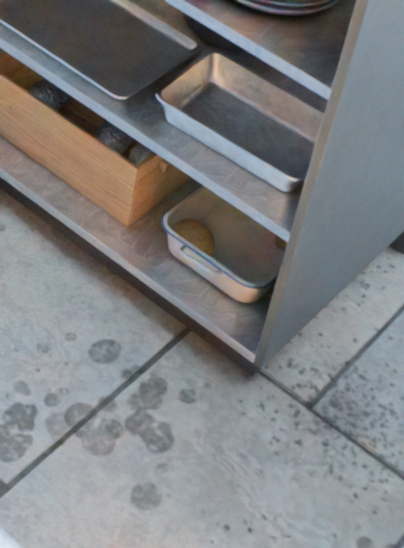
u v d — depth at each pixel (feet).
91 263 8.397
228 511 7.129
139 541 6.912
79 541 6.861
